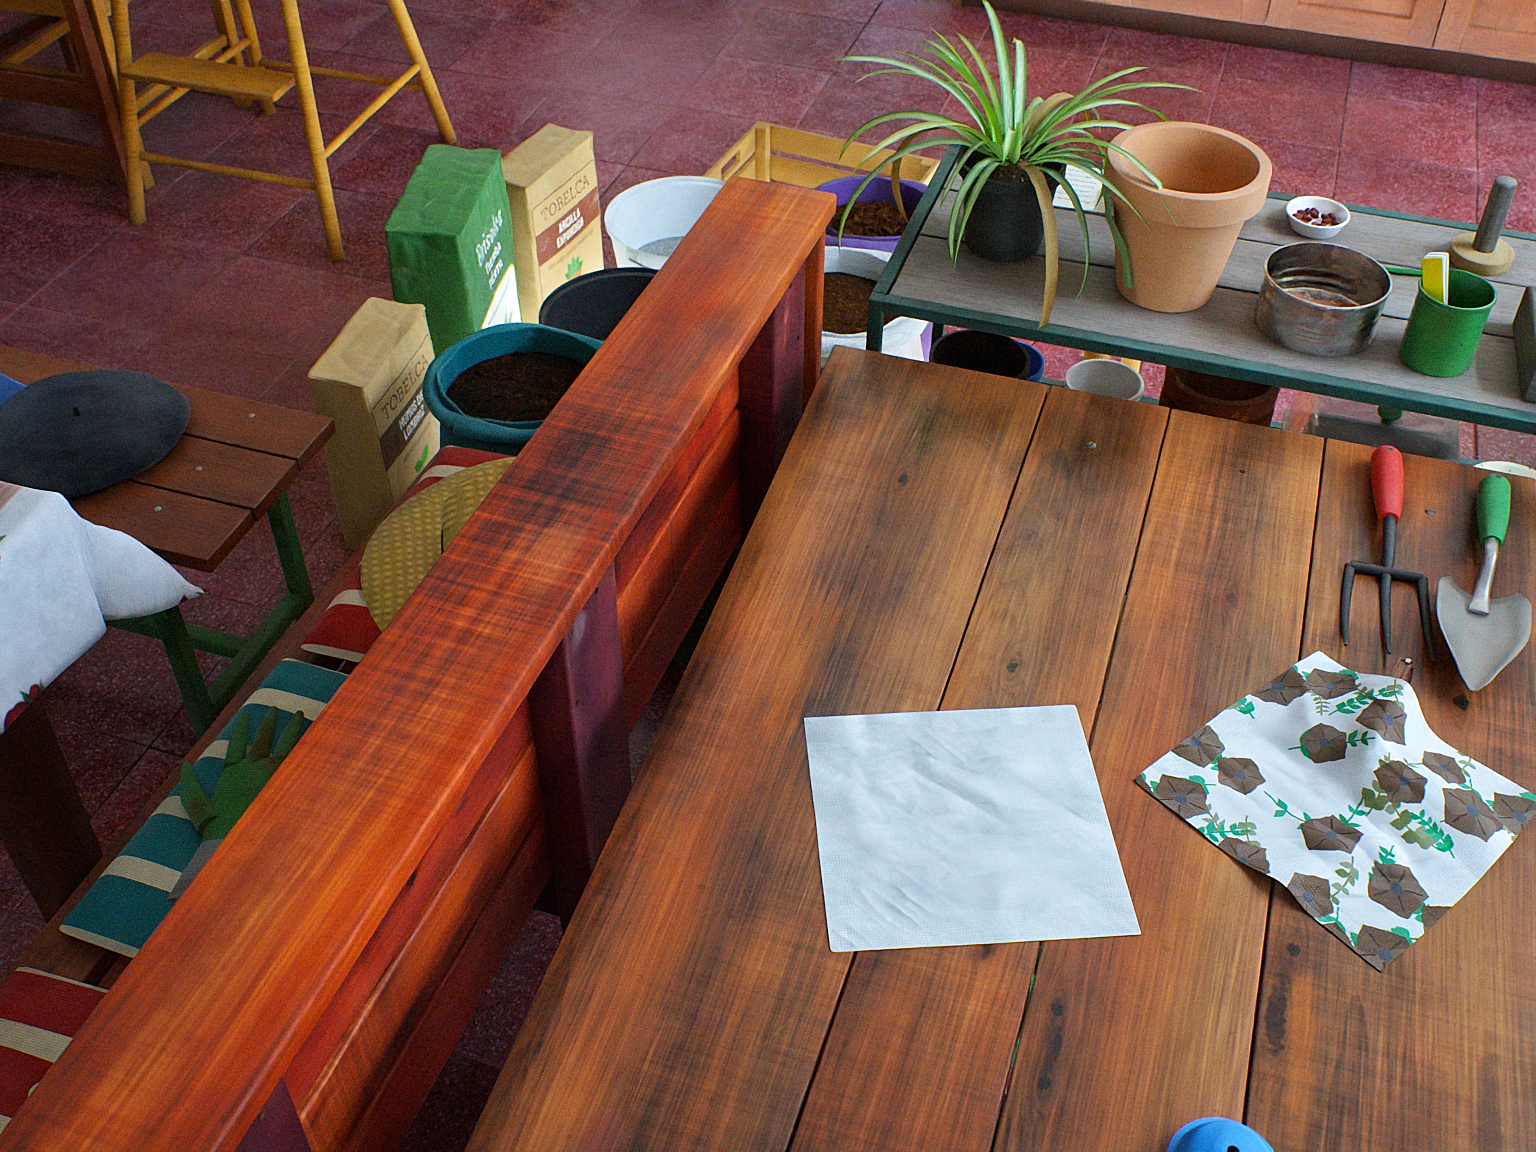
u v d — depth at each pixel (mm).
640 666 1581
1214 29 4058
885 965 1154
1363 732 1289
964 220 1669
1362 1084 1087
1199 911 1192
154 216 3382
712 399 1428
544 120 3720
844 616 1423
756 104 3790
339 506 2533
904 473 1574
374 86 3843
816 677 1367
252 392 2920
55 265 3235
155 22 4103
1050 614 1427
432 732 1113
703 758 1298
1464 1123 1067
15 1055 1386
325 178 3168
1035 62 3974
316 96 3801
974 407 1655
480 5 4198
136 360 2992
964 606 1434
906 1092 1080
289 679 1725
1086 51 4024
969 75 1679
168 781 1671
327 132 3667
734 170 3221
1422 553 1492
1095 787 1278
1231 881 1212
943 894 1200
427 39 4041
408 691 1142
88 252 3277
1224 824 1251
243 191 3463
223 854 1033
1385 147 3661
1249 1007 1131
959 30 4109
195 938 986
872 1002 1132
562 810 1402
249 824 1051
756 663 1379
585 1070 1090
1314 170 3577
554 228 2913
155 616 2038
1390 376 1647
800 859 1224
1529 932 1180
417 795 1071
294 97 3796
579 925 1177
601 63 3947
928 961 1157
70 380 2116
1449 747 1312
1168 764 1297
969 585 1454
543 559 1247
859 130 1812
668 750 1304
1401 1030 1118
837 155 3244
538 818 1411
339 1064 1132
